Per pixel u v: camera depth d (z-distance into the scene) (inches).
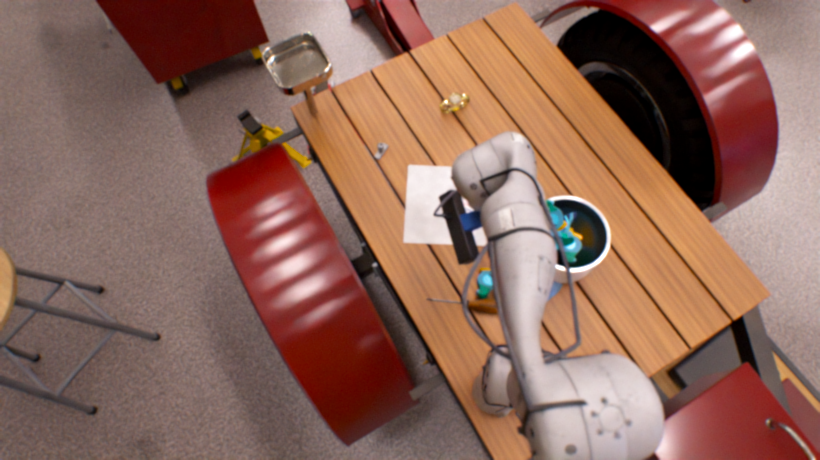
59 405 64.36
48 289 70.36
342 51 85.59
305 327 39.52
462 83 56.46
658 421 15.57
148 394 64.73
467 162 24.41
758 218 72.59
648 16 49.23
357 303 40.34
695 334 45.41
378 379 42.42
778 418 37.32
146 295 69.80
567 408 15.78
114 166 77.80
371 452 61.69
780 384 44.62
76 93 83.31
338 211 74.18
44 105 82.51
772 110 48.92
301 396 64.34
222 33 73.83
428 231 49.68
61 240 73.19
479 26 59.59
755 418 37.36
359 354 40.95
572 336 45.56
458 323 46.19
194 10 68.65
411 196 51.16
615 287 47.22
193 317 68.50
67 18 89.76
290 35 87.15
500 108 55.09
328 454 61.68
